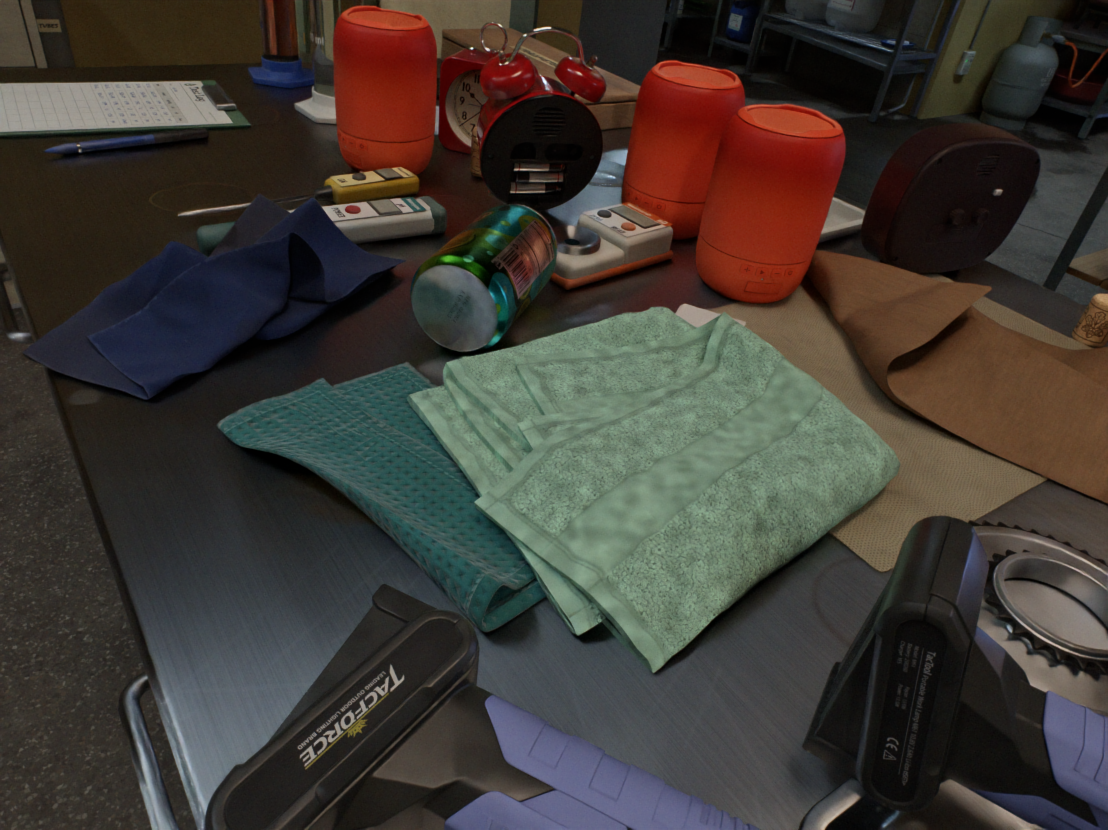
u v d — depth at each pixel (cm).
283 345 50.5
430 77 70.6
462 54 79.1
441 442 43.4
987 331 55.0
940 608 23.2
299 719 23.2
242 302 49.2
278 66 93.7
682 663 34.3
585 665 33.7
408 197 66.1
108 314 48.6
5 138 72.0
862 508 43.9
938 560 24.9
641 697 32.7
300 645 32.9
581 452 39.5
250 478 40.5
